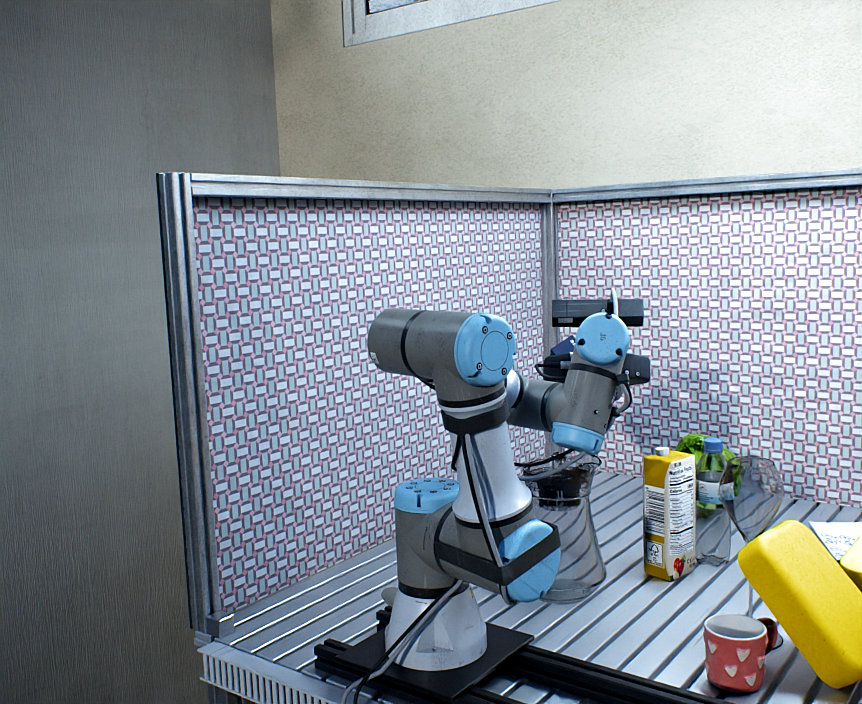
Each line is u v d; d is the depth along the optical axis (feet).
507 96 6.914
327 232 4.740
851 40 5.405
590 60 6.456
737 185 5.691
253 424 4.381
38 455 6.724
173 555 7.762
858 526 5.072
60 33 6.703
